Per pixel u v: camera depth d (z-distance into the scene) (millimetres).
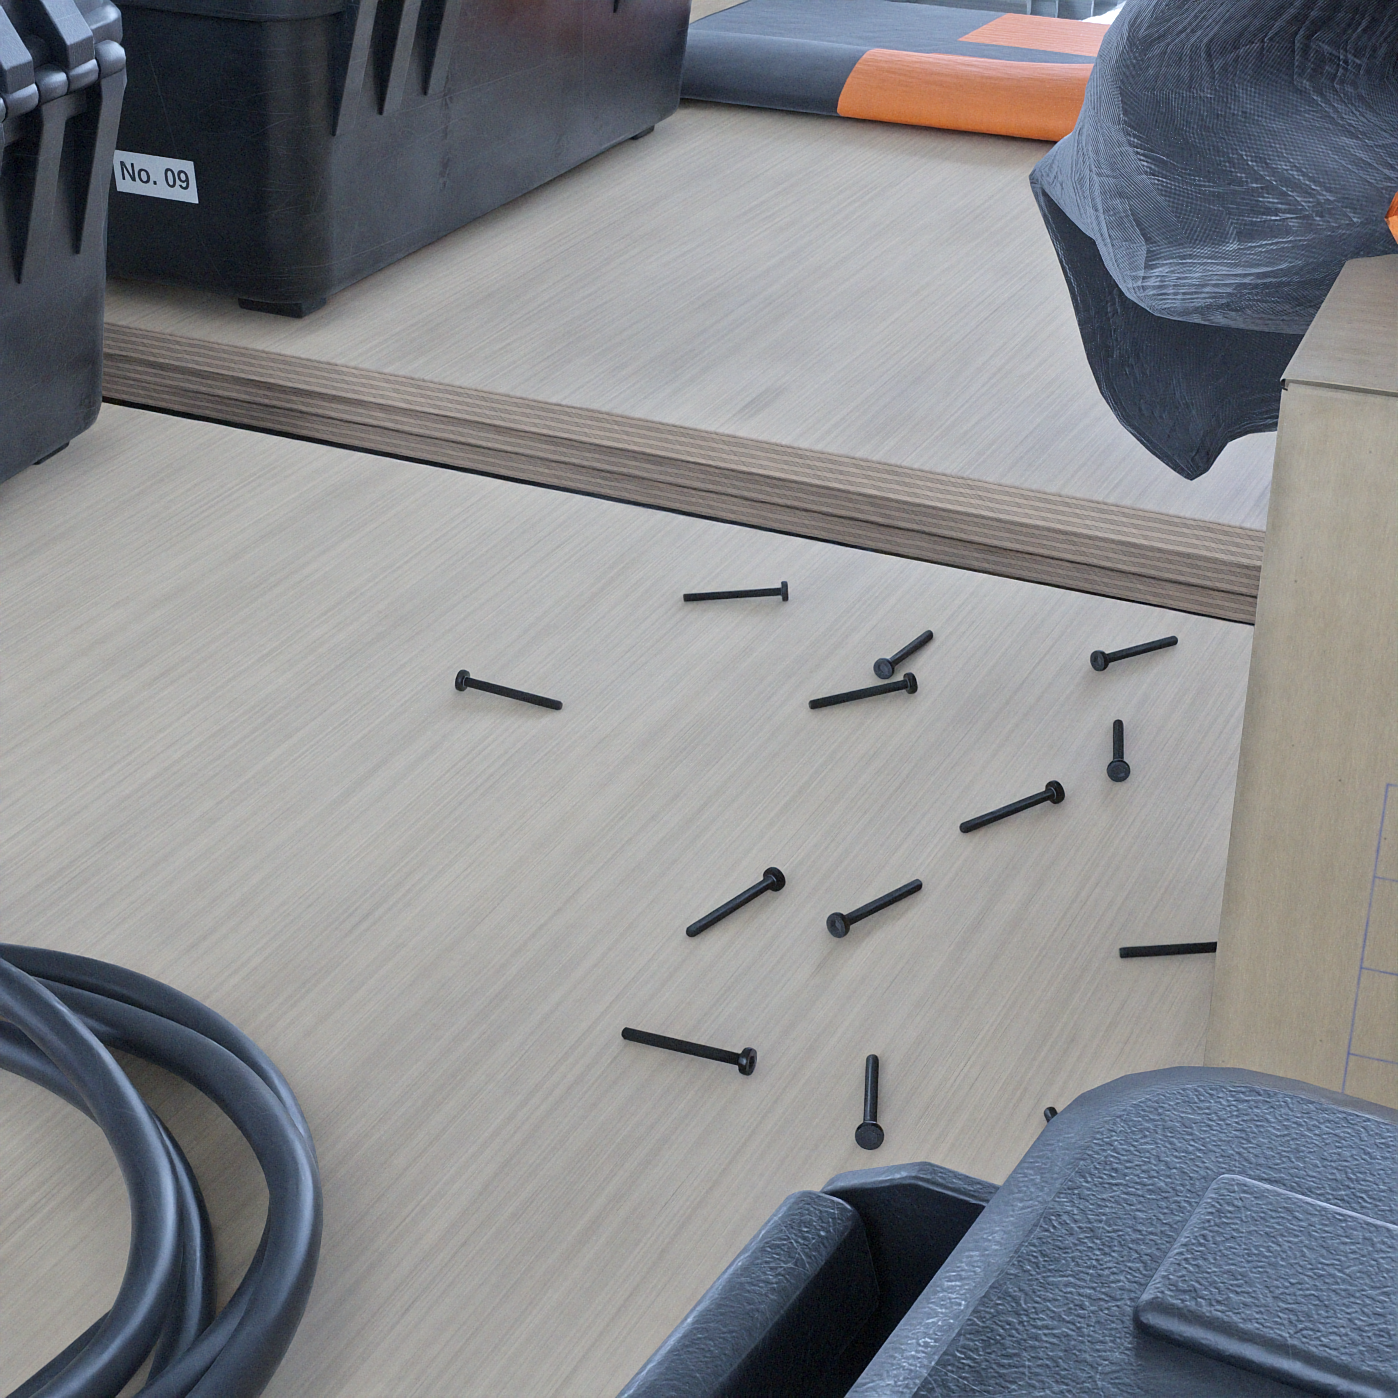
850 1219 348
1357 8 738
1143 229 734
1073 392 1293
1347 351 640
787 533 1496
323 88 1303
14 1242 708
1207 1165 341
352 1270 699
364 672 1014
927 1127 759
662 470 1277
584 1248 709
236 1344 627
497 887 874
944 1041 797
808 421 1254
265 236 1335
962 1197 347
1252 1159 342
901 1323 317
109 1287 692
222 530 1134
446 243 1496
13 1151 744
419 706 989
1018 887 878
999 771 949
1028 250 1497
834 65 1747
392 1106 765
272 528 1136
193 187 1337
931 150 1681
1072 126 1670
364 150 1354
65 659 1021
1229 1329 307
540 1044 793
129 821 910
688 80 1765
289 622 1053
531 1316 684
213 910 859
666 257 1478
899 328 1375
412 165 1404
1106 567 1195
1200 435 1021
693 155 1665
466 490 1176
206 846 896
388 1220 718
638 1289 694
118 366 1398
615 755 957
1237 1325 307
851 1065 785
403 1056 787
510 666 1020
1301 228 710
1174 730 979
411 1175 736
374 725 975
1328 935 681
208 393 1392
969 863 891
